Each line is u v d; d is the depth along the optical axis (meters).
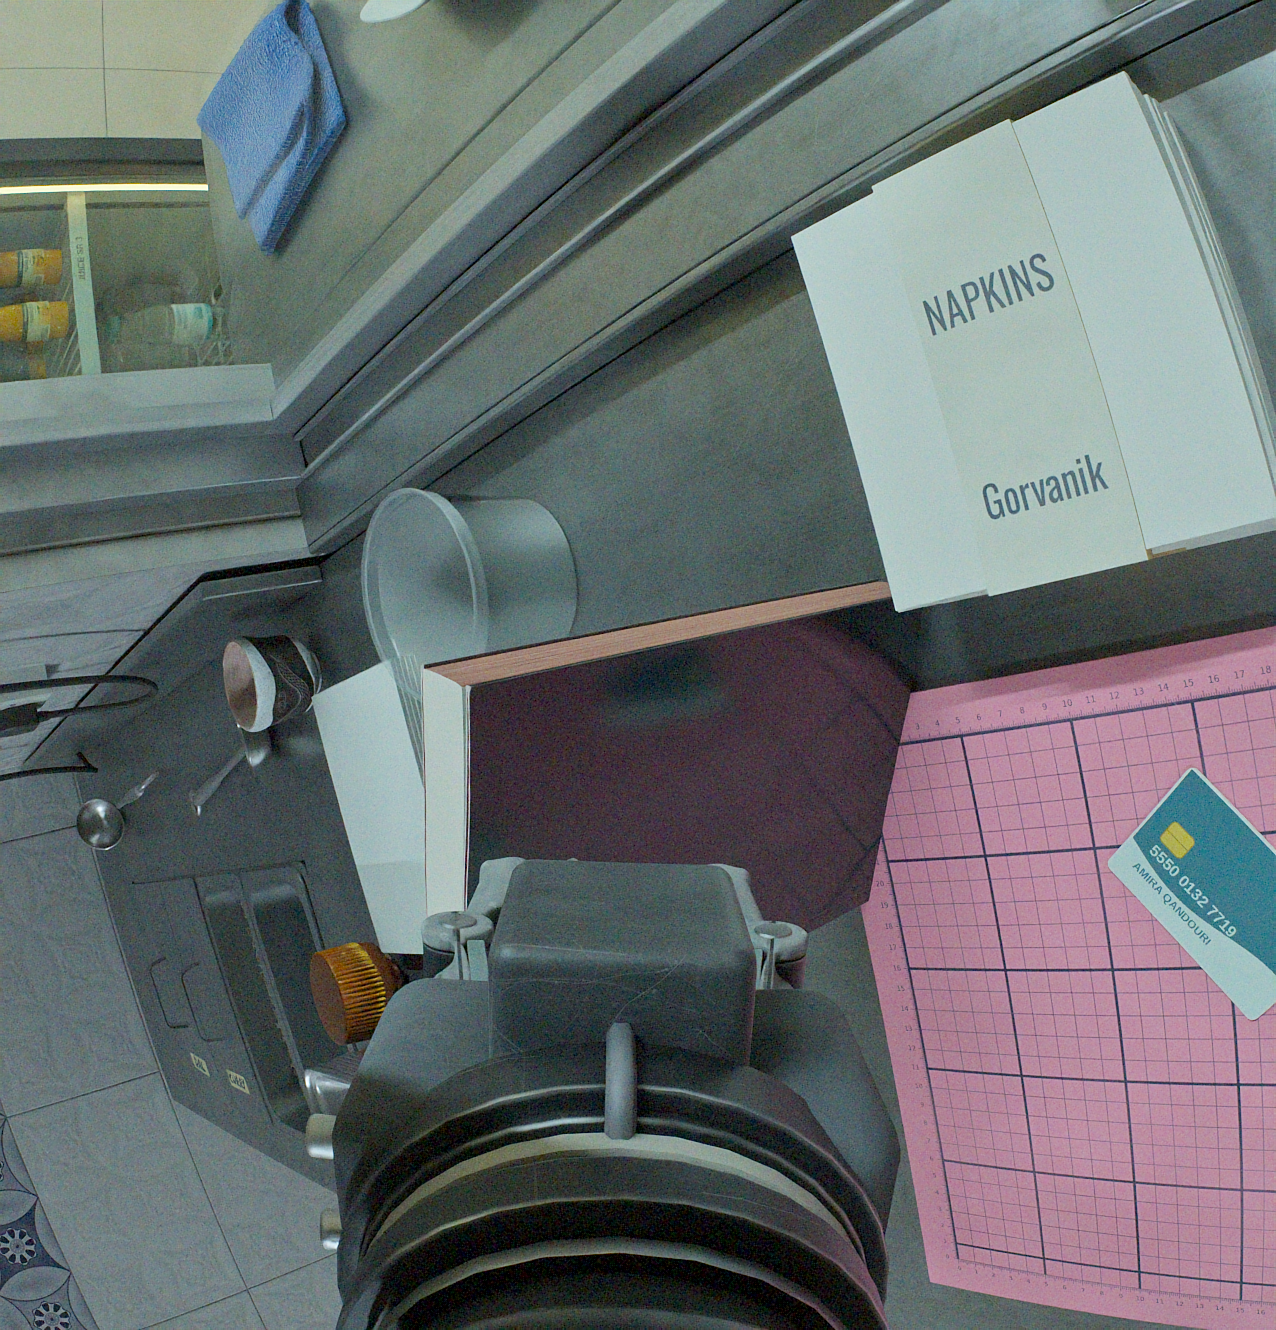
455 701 0.290
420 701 0.720
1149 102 0.289
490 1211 0.098
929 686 0.431
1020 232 0.316
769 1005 0.156
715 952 0.125
